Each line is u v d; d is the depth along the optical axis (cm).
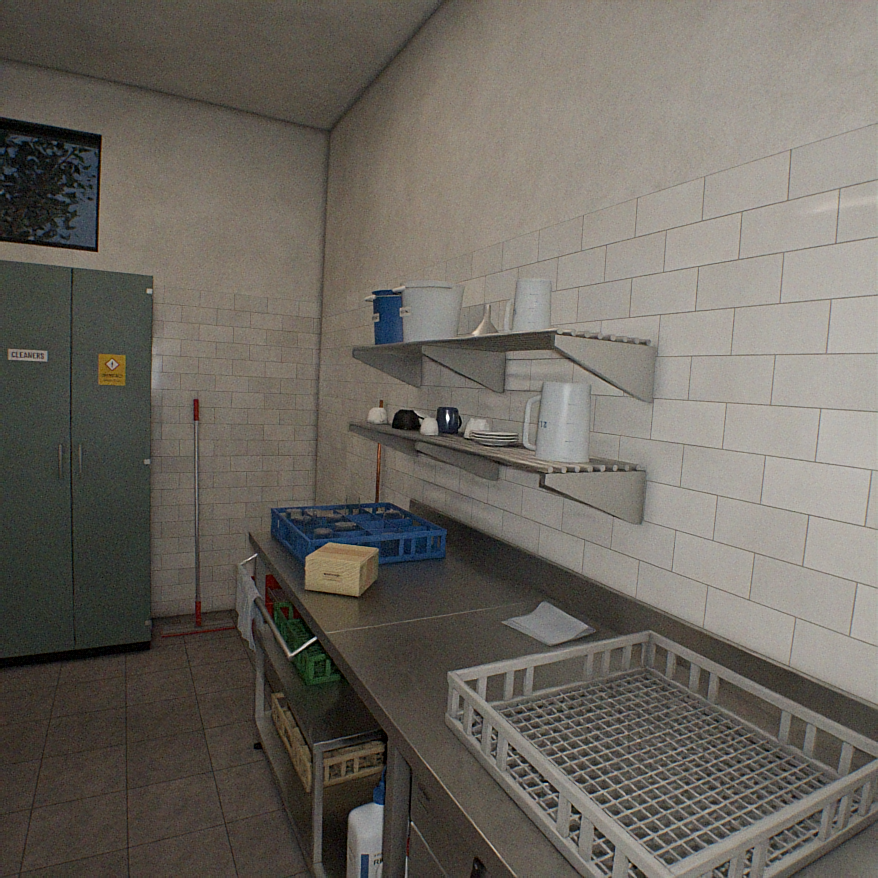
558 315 171.6
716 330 124.9
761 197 115.2
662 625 135.6
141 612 300.4
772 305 113.5
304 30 259.3
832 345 103.3
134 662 295.4
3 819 181.7
